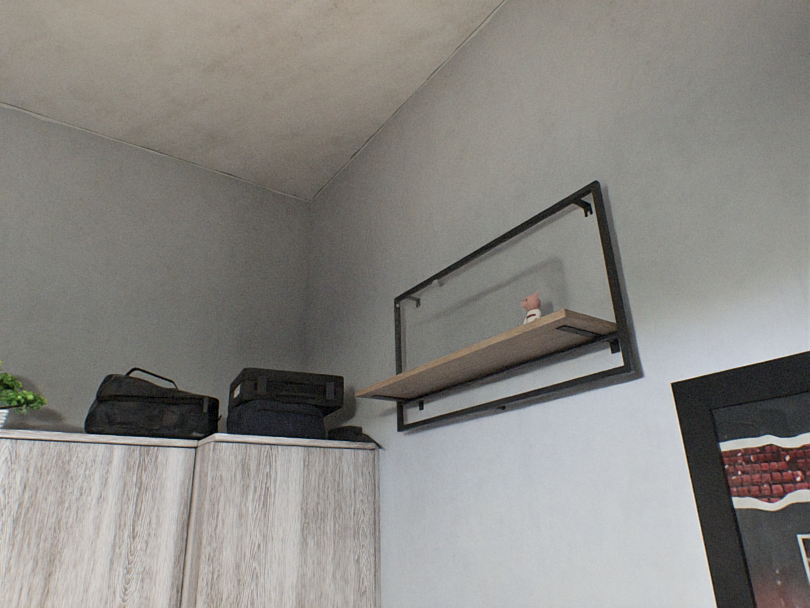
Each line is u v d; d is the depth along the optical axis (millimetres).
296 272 2147
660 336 897
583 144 1115
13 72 1596
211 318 1885
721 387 778
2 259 1573
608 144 1062
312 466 1375
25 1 1382
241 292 1982
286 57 1588
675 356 869
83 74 1615
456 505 1217
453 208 1446
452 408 1293
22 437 1141
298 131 1890
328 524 1350
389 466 1458
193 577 1184
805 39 796
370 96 1747
